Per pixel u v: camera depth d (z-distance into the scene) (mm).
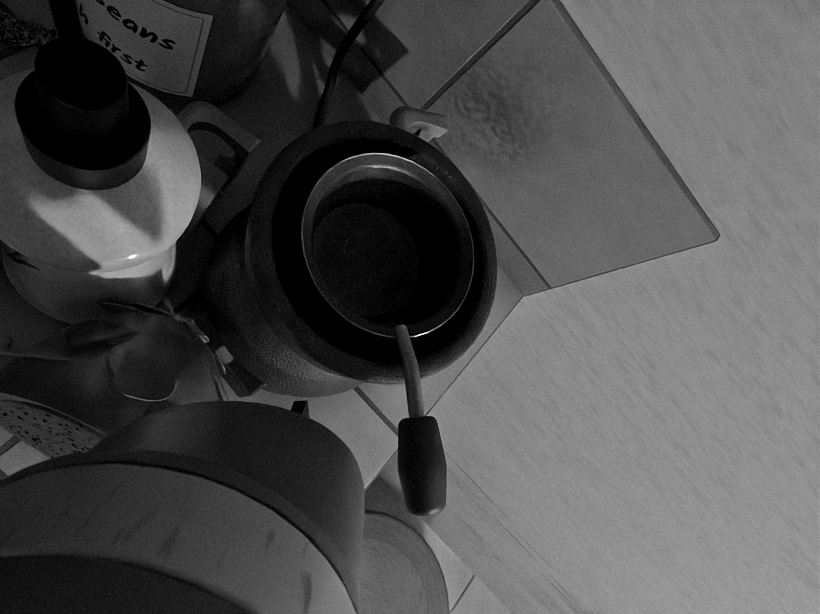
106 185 157
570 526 663
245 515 83
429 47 311
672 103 255
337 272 233
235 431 122
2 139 155
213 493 84
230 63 281
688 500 467
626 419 444
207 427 122
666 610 652
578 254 346
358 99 372
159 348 216
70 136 144
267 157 333
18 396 189
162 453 89
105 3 243
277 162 205
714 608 571
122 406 194
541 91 285
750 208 265
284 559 82
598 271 345
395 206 246
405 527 751
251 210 199
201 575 70
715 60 232
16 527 71
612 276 350
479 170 351
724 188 266
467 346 231
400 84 343
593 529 627
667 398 395
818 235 254
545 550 778
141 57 267
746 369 332
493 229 380
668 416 408
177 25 242
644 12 237
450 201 235
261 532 82
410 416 200
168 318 240
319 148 216
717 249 290
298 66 354
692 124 255
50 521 72
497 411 579
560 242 349
